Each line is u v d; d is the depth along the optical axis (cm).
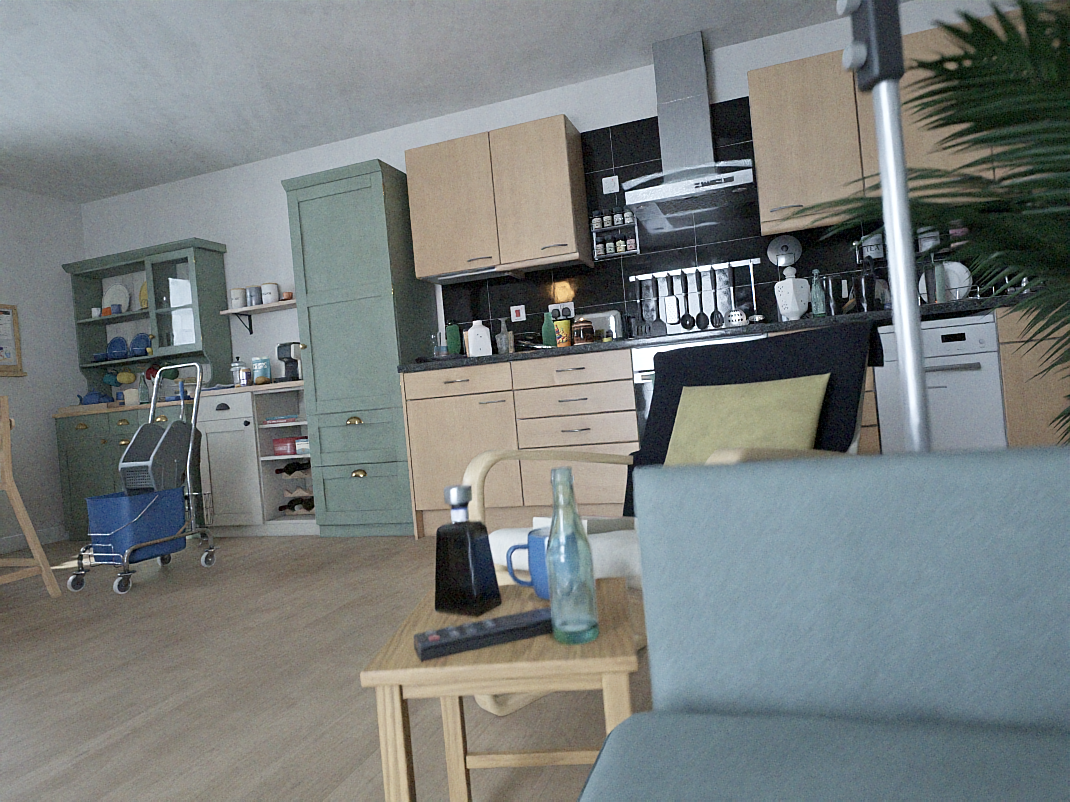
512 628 85.6
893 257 73.9
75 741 158.6
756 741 48.3
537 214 362.5
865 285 301.9
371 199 373.8
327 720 157.5
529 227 364.2
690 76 343.3
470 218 375.0
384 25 311.1
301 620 236.8
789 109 321.0
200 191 475.6
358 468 380.4
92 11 281.2
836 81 314.2
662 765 46.4
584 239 374.2
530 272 397.9
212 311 455.3
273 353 459.5
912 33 303.8
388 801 81.3
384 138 427.7
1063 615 49.2
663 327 371.9
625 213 374.0
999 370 275.7
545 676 78.4
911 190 110.0
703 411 162.3
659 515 58.7
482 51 342.3
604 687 78.9
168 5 281.8
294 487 439.4
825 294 303.0
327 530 391.2
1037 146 100.3
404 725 81.7
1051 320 126.1
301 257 388.7
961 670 51.3
